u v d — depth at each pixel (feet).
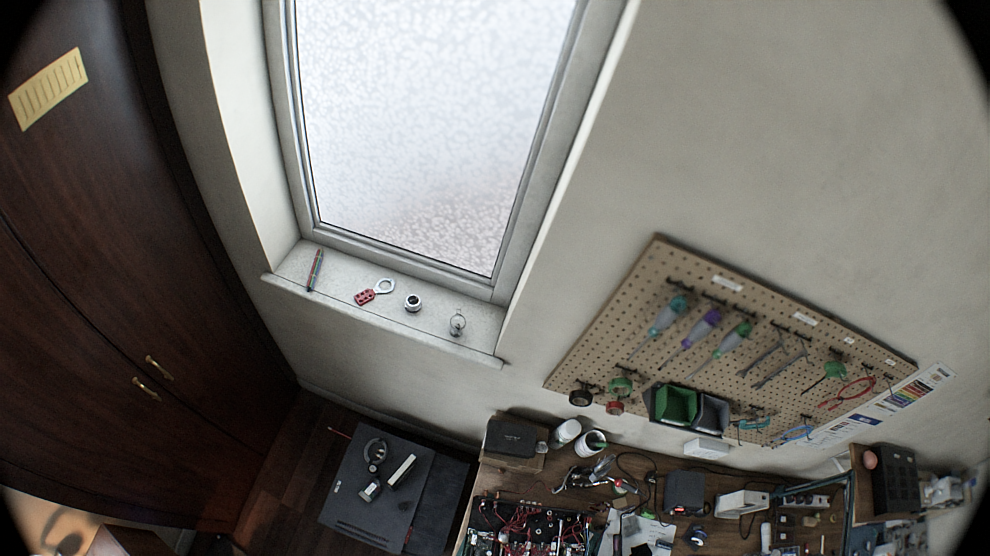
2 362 0.924
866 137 1.053
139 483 2.342
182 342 2.904
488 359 3.251
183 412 3.048
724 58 1.118
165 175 2.184
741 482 4.086
